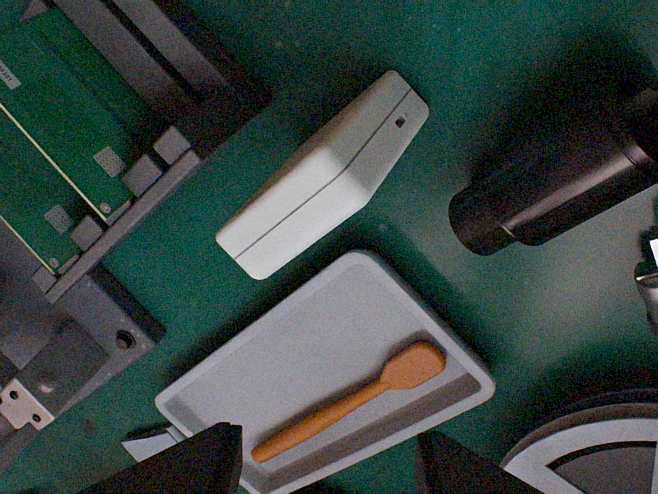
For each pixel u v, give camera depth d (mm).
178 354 495
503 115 327
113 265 473
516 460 382
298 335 440
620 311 356
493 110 328
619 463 361
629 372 372
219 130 328
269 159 386
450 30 315
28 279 489
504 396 411
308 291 399
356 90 347
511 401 411
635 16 283
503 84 319
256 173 393
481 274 375
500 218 305
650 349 361
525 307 376
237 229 297
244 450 520
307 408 471
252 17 346
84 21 357
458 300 389
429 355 398
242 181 400
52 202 376
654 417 349
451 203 336
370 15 325
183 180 339
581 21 292
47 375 453
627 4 281
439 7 312
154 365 511
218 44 356
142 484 98
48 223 368
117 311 470
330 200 273
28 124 318
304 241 288
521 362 395
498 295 378
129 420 560
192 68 349
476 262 372
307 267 414
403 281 389
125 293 477
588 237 342
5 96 316
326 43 340
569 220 293
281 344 449
